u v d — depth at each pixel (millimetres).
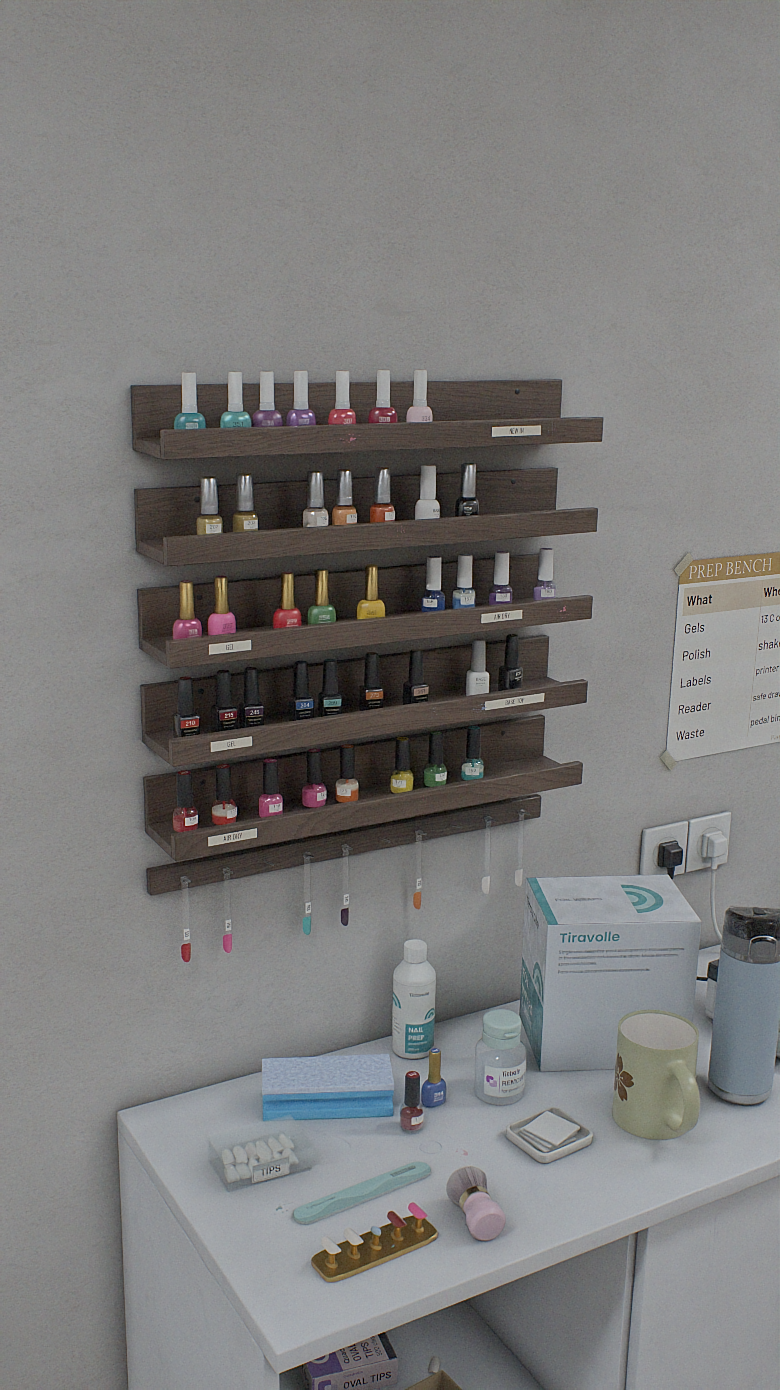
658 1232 1572
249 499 1525
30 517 1472
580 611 1751
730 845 2143
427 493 1635
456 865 1881
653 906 1806
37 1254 1702
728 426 1930
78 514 1498
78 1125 1686
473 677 1741
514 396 1726
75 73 1385
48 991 1621
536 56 1638
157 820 1624
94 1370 1788
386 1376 1775
